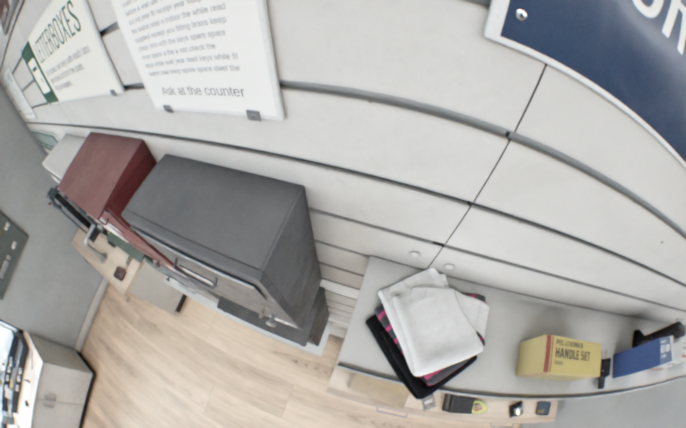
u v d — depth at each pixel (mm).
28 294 847
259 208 322
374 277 420
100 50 208
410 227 339
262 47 184
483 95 164
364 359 348
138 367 1360
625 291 257
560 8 80
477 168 223
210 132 309
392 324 356
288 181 345
